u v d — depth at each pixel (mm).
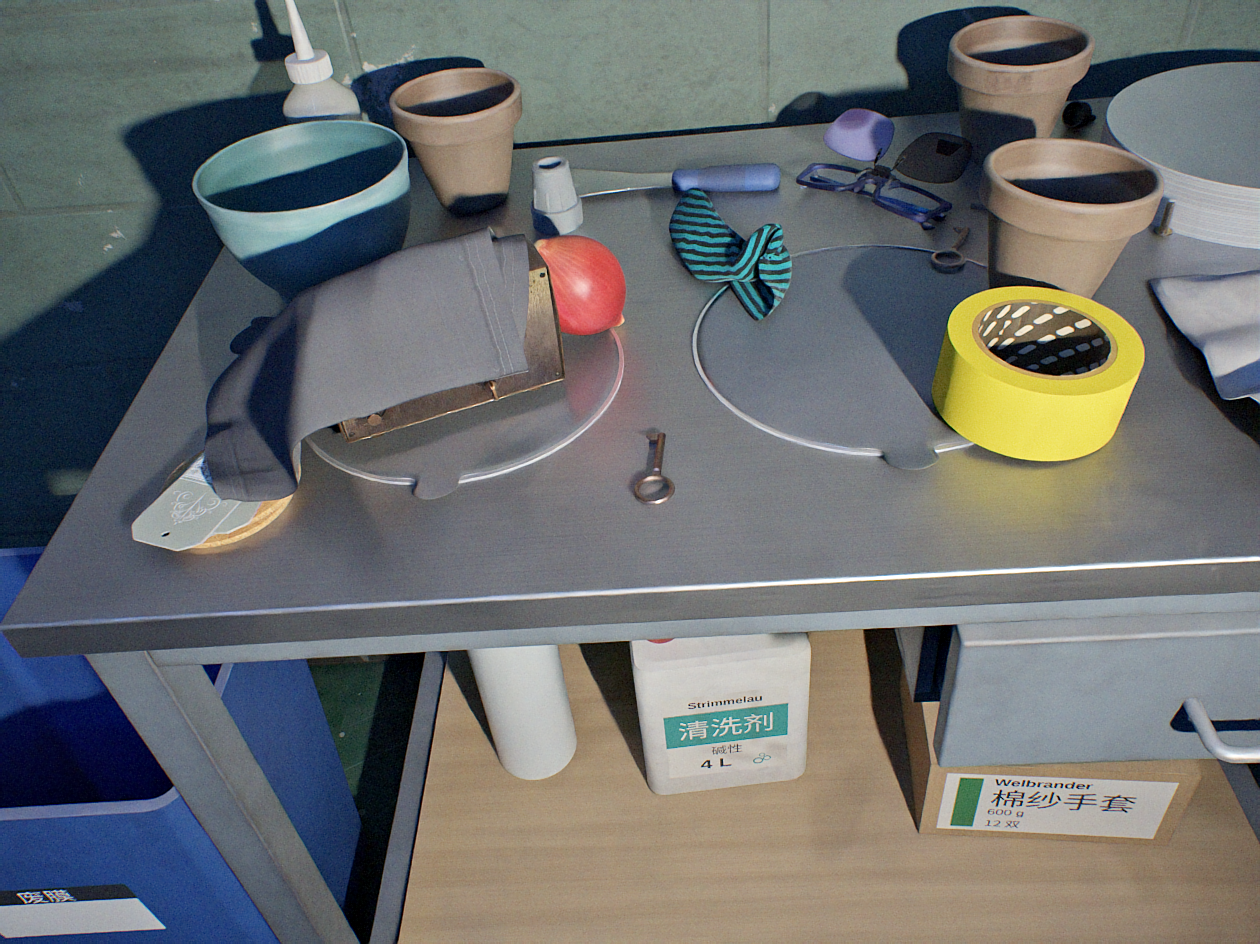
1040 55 917
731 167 932
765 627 638
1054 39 906
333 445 706
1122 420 659
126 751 1314
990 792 1101
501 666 1117
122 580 630
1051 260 693
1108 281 775
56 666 1213
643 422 699
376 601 598
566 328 745
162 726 709
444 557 620
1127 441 644
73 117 1067
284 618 603
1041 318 673
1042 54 915
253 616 602
